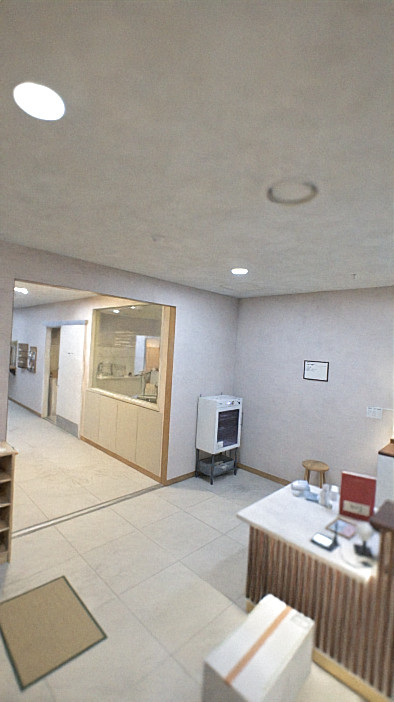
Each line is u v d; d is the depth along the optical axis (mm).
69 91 1020
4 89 1021
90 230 2321
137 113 1107
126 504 3580
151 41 833
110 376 8999
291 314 4374
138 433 4570
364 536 1673
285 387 4395
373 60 847
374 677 1597
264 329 4671
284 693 1527
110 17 773
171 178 1535
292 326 4356
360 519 2050
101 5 745
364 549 1673
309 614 1865
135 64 907
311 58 855
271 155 1306
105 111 1104
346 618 1718
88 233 2388
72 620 2020
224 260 2919
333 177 1439
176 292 4098
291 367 4343
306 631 1706
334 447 3892
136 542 2896
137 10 753
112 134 1228
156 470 4250
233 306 4946
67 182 1625
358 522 2022
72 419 6016
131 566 2574
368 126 1100
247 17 756
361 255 2532
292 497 2333
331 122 1094
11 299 2744
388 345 3520
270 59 867
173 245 2566
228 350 4904
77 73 947
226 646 1595
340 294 3915
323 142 1203
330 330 3986
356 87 940
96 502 3583
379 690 1572
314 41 806
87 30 810
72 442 5652
